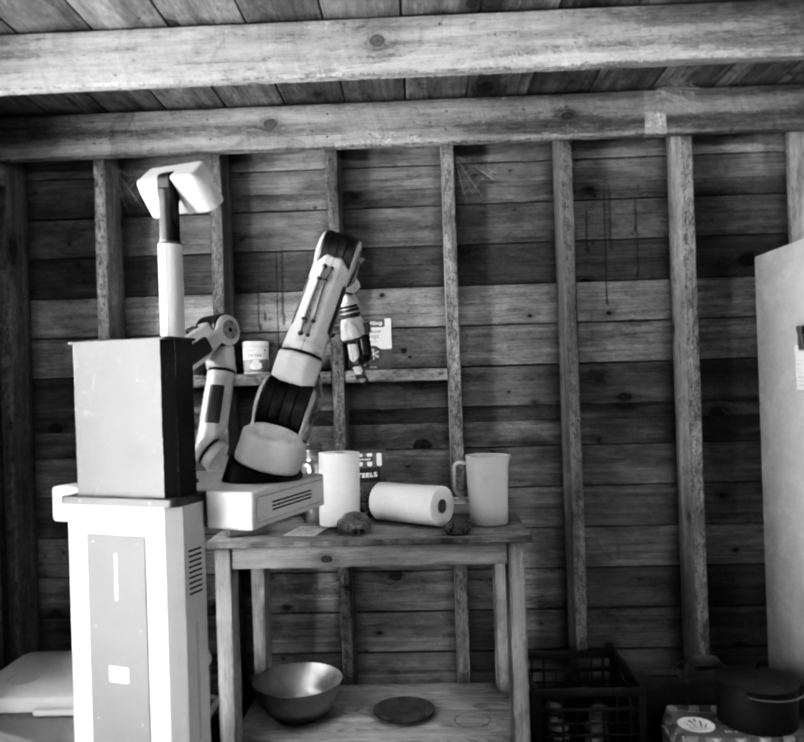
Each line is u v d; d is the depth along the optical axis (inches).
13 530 106.65
